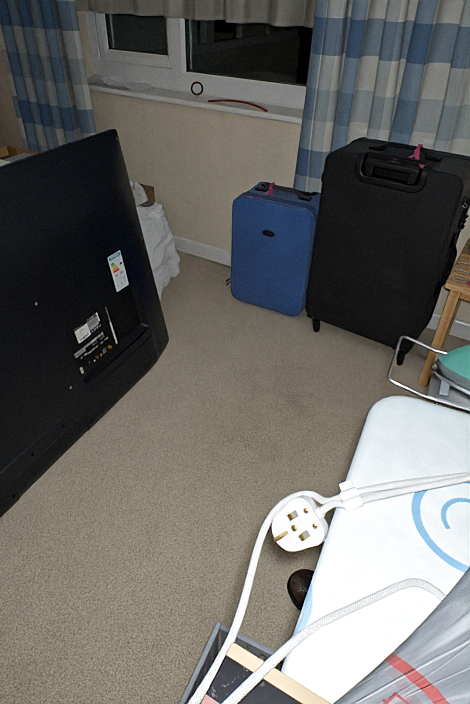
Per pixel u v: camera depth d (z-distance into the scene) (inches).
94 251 59.16
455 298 62.98
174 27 86.22
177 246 106.16
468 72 60.36
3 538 51.84
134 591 47.69
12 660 42.72
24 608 46.21
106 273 61.59
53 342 55.65
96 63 98.89
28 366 53.06
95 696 40.73
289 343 80.40
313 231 75.46
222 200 94.22
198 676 34.20
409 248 66.01
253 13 75.32
